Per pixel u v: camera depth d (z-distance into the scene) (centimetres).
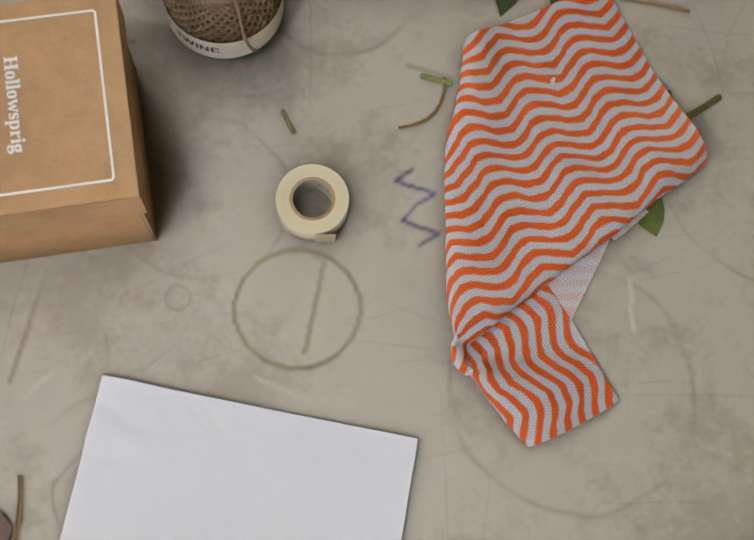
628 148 73.2
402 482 67.1
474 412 68.9
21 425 67.1
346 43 75.0
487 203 70.8
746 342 71.1
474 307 68.5
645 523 67.7
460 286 68.9
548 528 67.3
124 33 66.1
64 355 68.4
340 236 71.4
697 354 70.7
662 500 68.1
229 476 66.6
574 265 71.6
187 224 71.0
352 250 71.2
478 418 68.8
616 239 72.4
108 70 62.8
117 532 65.3
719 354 70.8
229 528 65.8
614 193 71.4
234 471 66.7
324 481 66.9
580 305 71.1
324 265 70.8
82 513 65.6
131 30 74.4
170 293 69.8
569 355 69.9
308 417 67.8
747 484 68.7
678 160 72.5
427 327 70.1
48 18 63.5
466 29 75.8
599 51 75.7
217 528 65.8
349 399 68.7
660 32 76.6
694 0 77.4
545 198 71.4
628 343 70.6
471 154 72.0
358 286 70.6
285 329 69.6
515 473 68.0
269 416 67.7
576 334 70.4
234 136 72.8
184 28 69.9
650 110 74.4
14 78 62.4
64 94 62.3
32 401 67.5
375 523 66.4
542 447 68.6
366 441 67.6
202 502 66.1
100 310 69.3
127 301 69.5
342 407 68.5
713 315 71.4
